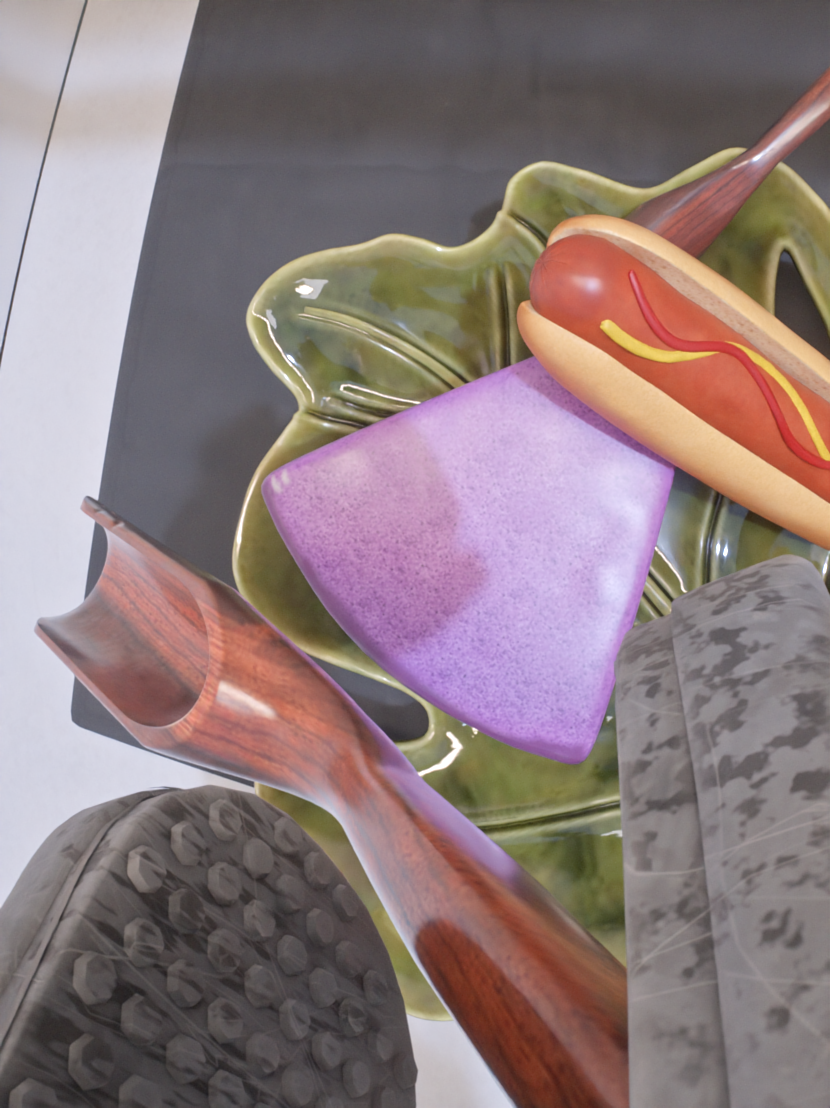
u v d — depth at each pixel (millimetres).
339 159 364
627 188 269
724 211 249
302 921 67
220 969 56
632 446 245
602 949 66
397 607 254
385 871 82
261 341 301
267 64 378
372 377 306
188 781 386
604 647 250
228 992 56
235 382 379
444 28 348
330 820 307
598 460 246
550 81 332
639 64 320
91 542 406
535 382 246
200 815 61
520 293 295
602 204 276
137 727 123
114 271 406
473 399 247
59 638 149
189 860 58
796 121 235
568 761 256
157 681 138
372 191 358
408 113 353
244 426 377
